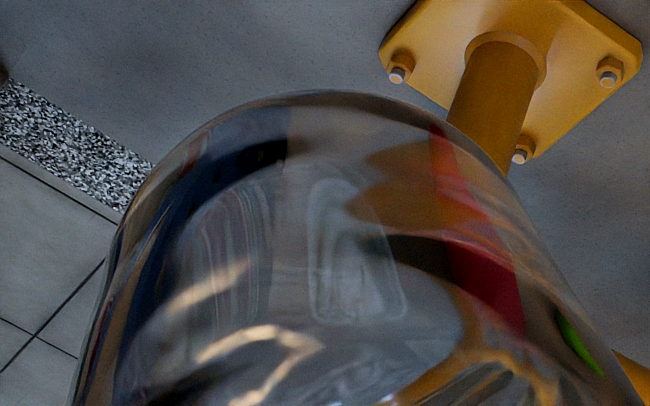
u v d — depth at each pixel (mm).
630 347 1908
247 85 1647
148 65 1653
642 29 1464
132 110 1722
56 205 1907
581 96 1511
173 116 1716
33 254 2011
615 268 1781
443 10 1455
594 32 1439
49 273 2042
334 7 1524
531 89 1459
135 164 1804
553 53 1471
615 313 1855
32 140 1806
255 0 1538
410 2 1497
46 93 1729
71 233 1952
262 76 1630
